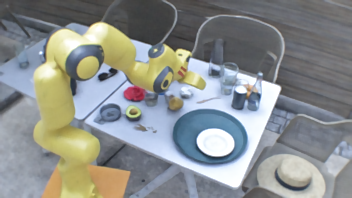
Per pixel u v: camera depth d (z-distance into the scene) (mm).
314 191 1512
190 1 2575
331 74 2332
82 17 3256
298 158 1571
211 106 1568
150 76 1179
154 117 1492
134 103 1564
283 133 1760
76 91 1621
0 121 2468
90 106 1535
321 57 2300
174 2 2651
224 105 1577
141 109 1532
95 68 864
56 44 871
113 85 1670
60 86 886
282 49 2067
